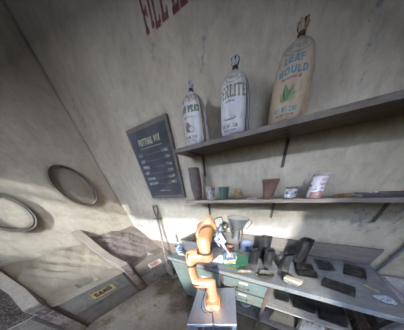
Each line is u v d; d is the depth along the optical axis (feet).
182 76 2.711
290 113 2.023
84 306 4.781
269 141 2.707
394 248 2.902
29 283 4.391
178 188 4.458
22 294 3.923
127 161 4.839
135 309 5.650
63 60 3.600
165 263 7.515
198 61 2.479
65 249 5.478
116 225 6.994
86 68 3.460
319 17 1.741
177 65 2.642
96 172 5.740
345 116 1.854
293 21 1.836
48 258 5.118
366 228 2.905
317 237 3.490
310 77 1.826
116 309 5.705
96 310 5.172
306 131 2.304
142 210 6.367
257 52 2.125
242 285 3.349
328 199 2.394
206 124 2.783
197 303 3.095
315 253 3.711
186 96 2.491
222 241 2.492
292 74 1.785
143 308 5.676
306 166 2.714
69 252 5.470
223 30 2.140
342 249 3.326
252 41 2.082
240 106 2.242
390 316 2.026
